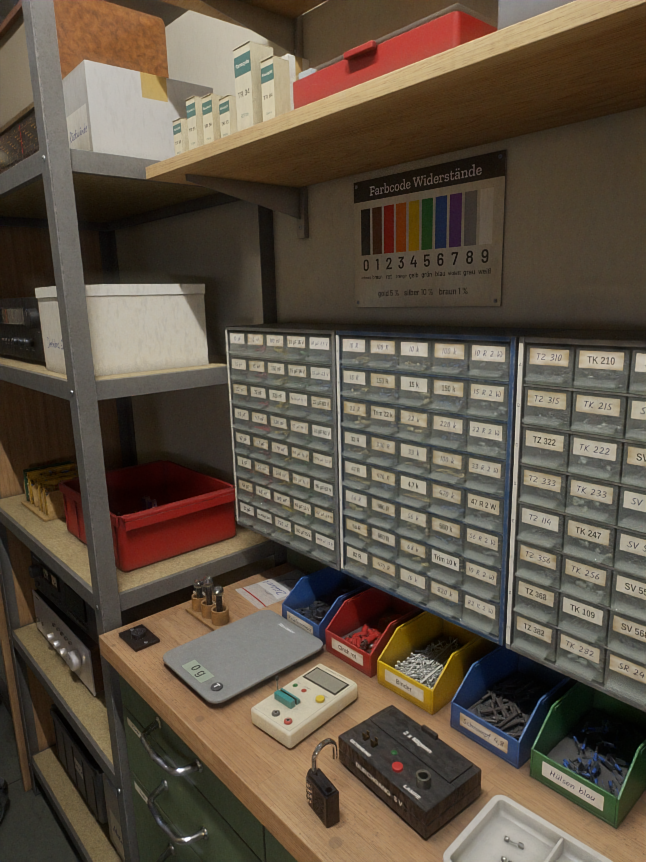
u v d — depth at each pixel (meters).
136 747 1.095
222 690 0.887
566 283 0.794
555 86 0.604
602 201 0.743
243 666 0.944
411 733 0.756
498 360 0.720
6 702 2.066
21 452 1.719
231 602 1.180
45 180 0.952
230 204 1.321
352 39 0.993
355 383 0.909
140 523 1.189
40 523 1.492
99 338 1.085
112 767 1.236
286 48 1.067
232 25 1.216
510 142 0.819
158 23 1.220
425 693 0.852
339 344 0.920
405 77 0.596
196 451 1.622
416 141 0.808
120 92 1.032
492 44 0.523
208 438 1.562
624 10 0.444
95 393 1.032
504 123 0.733
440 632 1.020
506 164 0.828
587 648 0.695
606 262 0.751
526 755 0.758
